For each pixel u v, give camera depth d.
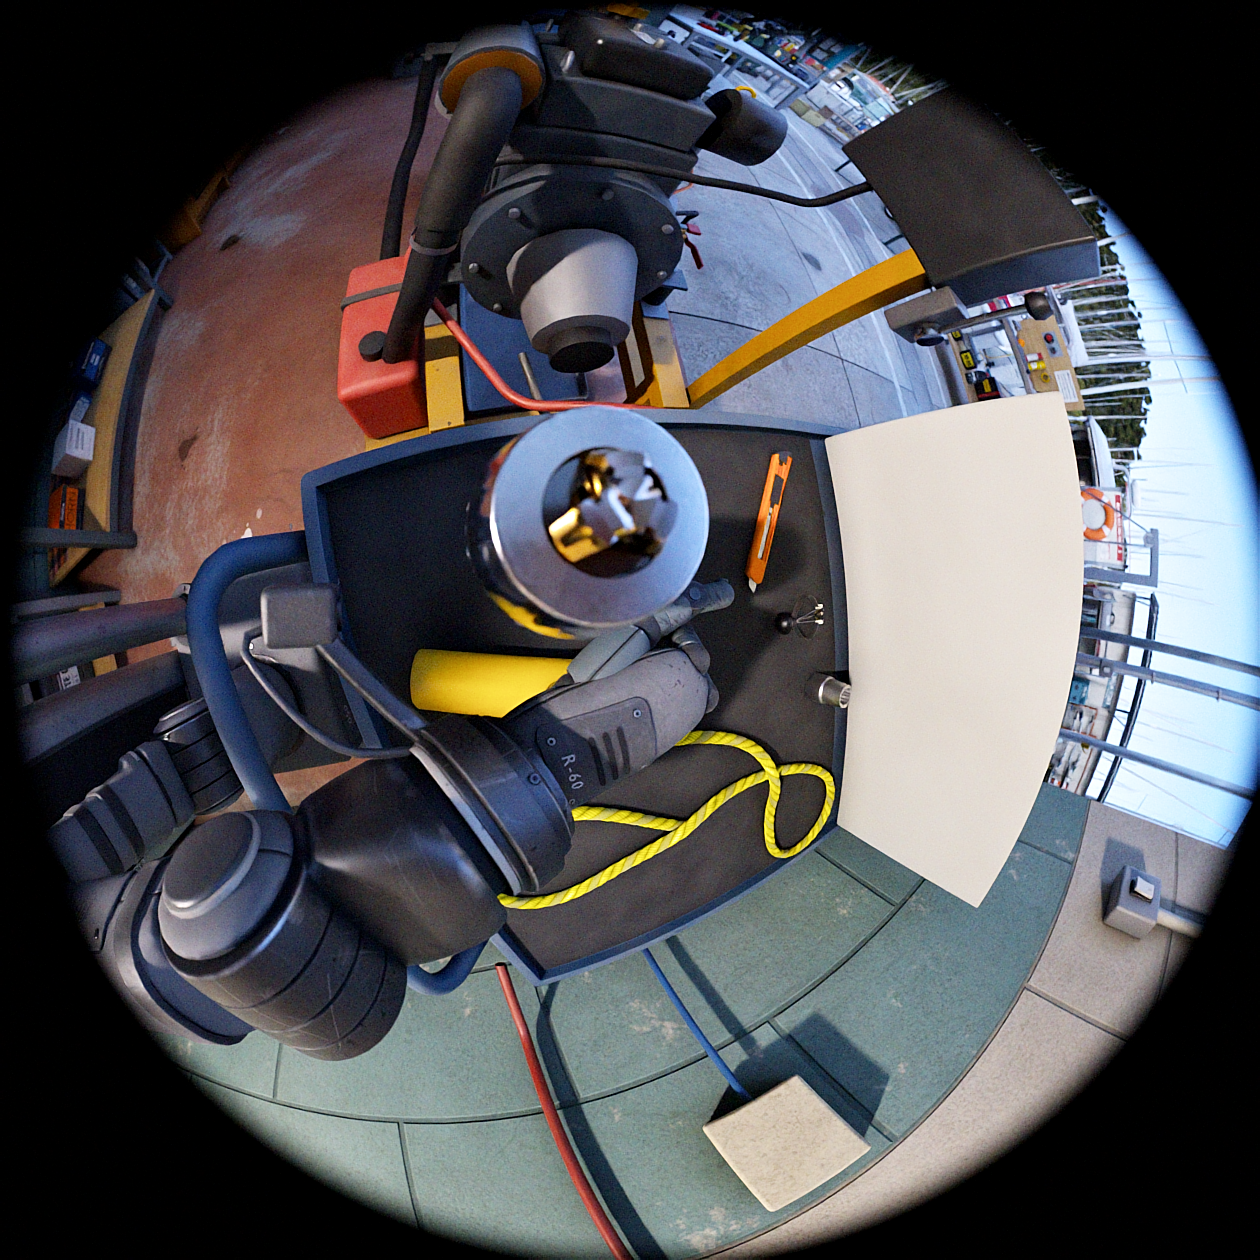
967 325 0.184
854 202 1.318
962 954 0.196
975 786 0.230
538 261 0.300
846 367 1.332
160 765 0.100
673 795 0.311
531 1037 0.231
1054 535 0.136
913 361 1.644
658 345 0.573
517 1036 0.230
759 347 0.438
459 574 0.216
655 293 0.503
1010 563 0.178
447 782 0.082
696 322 0.995
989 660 0.211
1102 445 2.148
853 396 1.368
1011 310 0.126
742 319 1.065
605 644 0.136
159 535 0.383
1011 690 0.193
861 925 0.308
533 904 0.260
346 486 0.173
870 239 1.411
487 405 0.804
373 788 0.073
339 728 0.366
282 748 0.283
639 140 0.152
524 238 0.276
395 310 0.257
